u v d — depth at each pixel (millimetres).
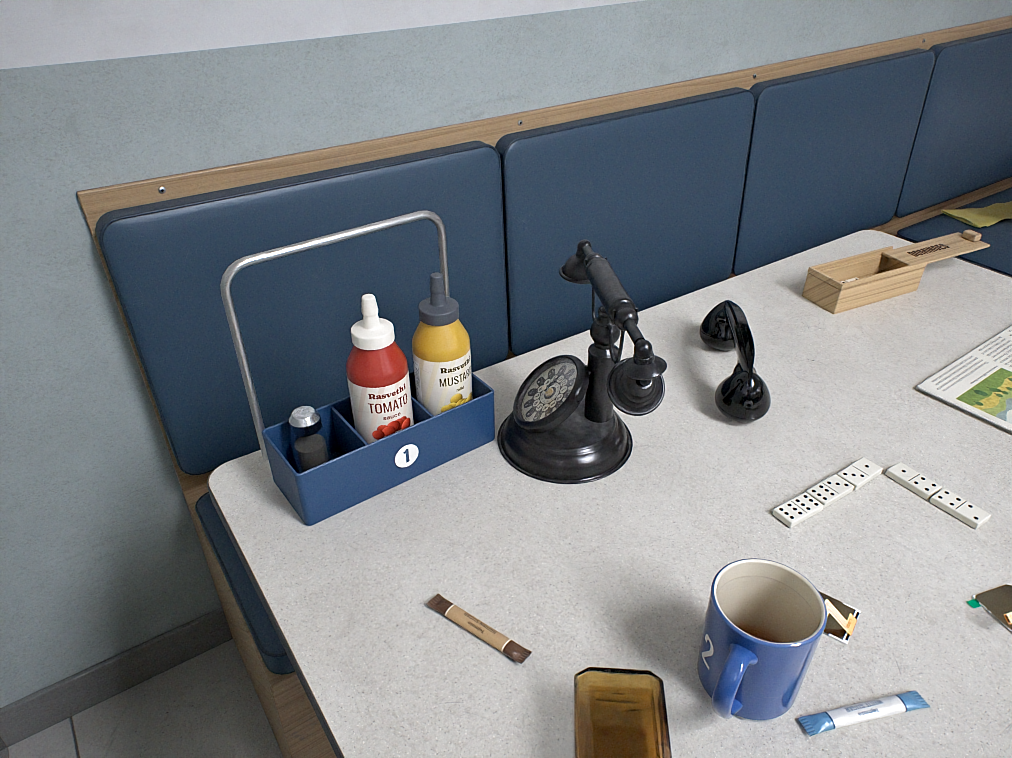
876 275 1096
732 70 1553
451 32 1172
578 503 775
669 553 719
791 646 521
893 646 635
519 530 744
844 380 960
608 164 1411
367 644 636
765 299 1140
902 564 708
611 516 760
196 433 1174
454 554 718
